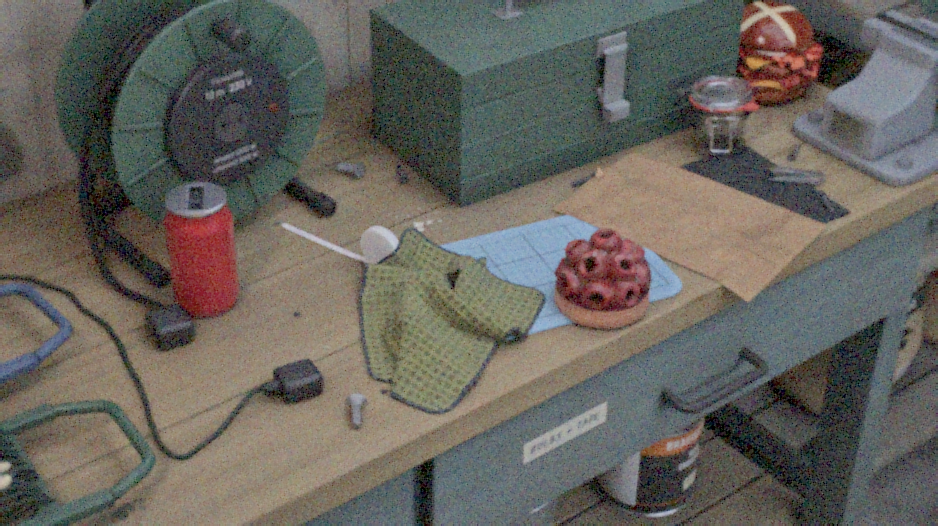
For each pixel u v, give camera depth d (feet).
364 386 4.635
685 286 5.084
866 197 5.556
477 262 5.042
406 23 5.475
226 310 4.933
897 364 8.383
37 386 4.626
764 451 8.308
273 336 4.839
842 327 5.815
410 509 4.641
